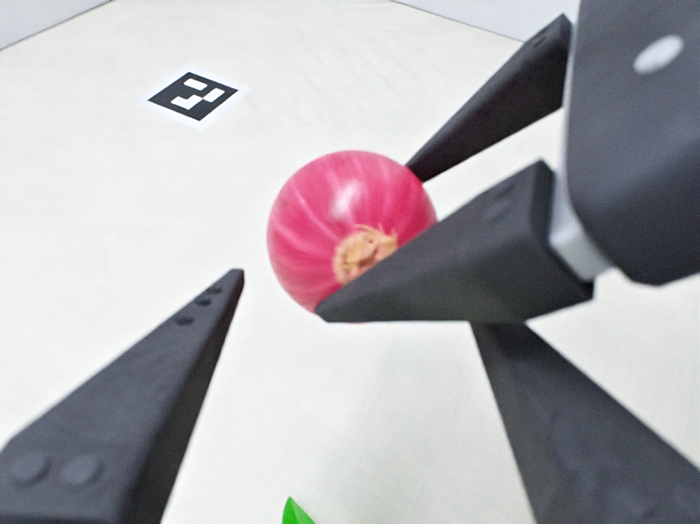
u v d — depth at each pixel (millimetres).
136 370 82
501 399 93
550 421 76
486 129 143
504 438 290
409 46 590
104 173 413
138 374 81
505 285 75
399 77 543
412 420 293
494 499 267
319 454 277
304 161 440
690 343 342
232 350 315
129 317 325
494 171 449
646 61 65
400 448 282
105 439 67
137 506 63
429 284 86
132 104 478
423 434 288
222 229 381
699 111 53
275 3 641
